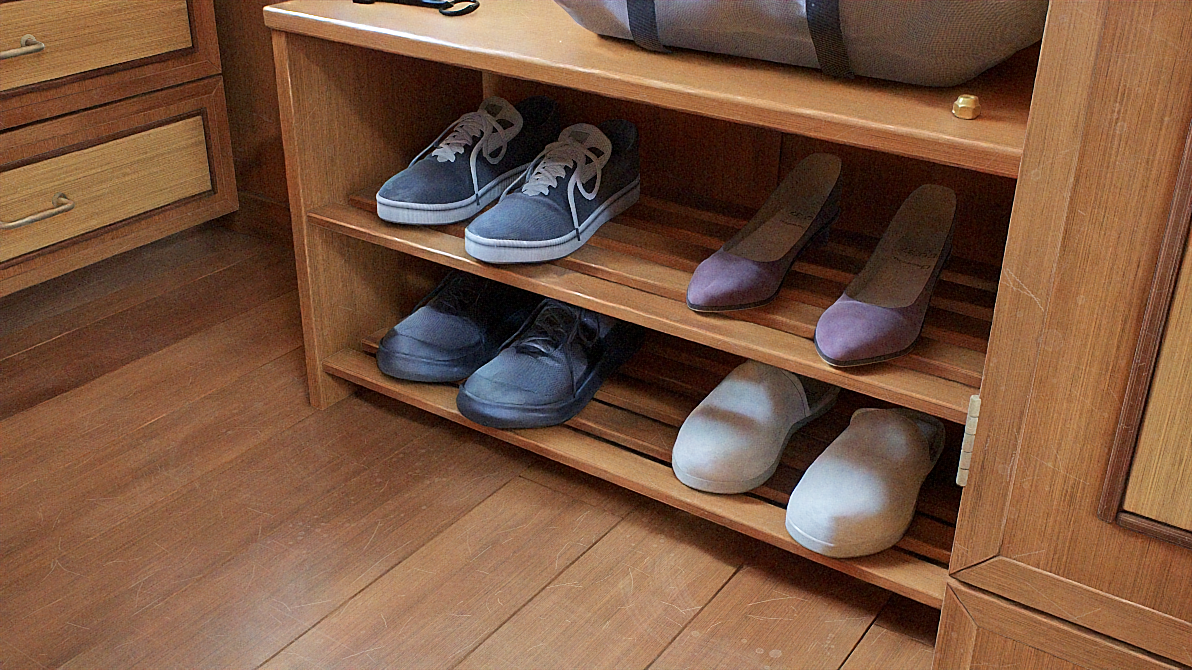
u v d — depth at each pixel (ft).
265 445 4.429
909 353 3.406
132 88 5.159
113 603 3.637
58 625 3.547
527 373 4.132
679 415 4.244
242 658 3.434
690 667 3.429
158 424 4.548
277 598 3.667
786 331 3.601
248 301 5.504
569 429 4.559
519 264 3.915
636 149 4.312
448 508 4.095
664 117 4.566
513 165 4.469
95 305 5.443
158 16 5.161
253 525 3.994
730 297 3.587
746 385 3.983
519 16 3.924
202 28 5.378
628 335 4.571
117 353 5.042
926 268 3.685
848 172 4.225
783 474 3.922
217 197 5.695
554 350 4.223
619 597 3.695
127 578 3.742
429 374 4.325
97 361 4.978
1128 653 2.149
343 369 4.511
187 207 5.566
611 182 4.221
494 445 4.451
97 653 3.444
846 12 3.054
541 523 4.027
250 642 3.493
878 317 3.377
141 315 5.361
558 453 4.029
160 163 5.364
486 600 3.674
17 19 4.653
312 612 3.613
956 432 4.171
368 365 4.534
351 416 4.620
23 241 4.916
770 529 3.655
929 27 2.985
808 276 3.865
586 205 4.054
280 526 3.994
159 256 5.724
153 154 5.321
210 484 4.201
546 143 4.560
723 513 3.727
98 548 3.874
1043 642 2.238
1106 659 2.178
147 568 3.787
